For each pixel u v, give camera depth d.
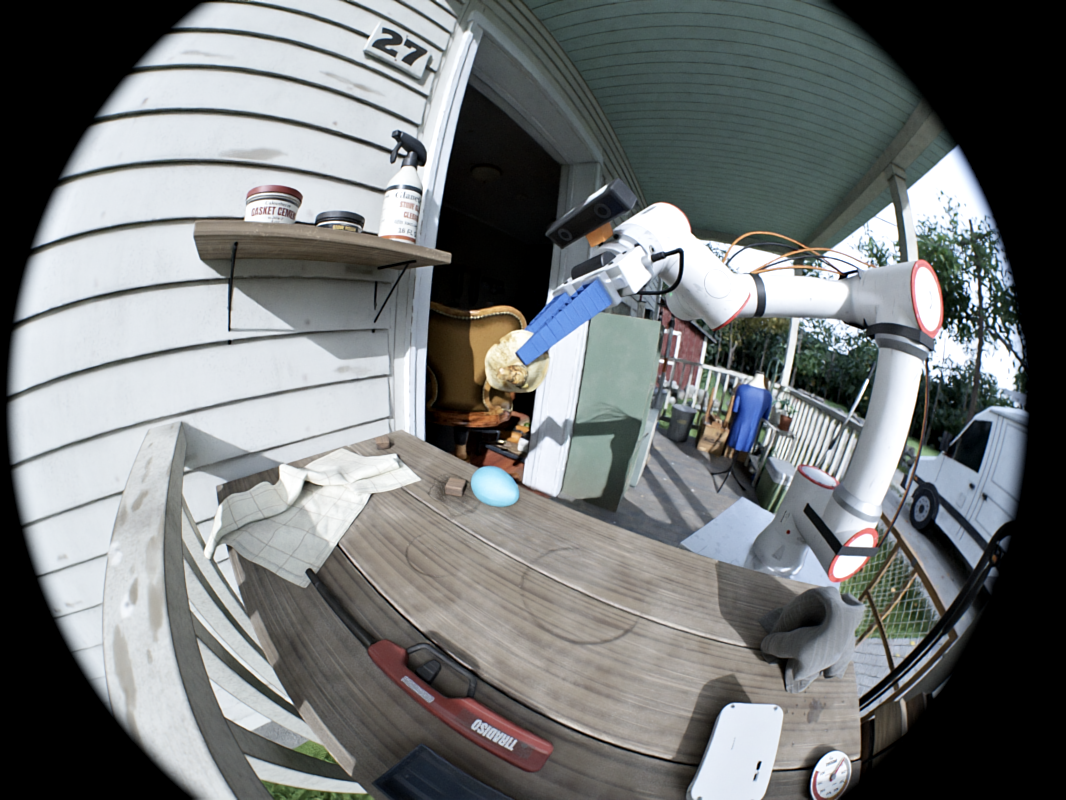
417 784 0.066
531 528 0.384
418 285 0.596
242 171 0.215
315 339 0.449
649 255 0.231
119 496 0.130
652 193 2.127
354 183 0.399
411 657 0.179
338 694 0.122
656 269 0.282
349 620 0.186
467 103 1.138
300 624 0.171
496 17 0.368
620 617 0.241
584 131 0.997
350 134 0.333
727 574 0.284
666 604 0.252
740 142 0.959
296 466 0.425
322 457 0.472
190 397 0.259
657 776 0.069
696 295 0.304
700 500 1.806
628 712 0.136
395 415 0.666
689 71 0.586
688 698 0.136
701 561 0.315
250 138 0.191
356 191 0.410
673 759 0.081
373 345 0.562
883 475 0.184
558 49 0.645
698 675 0.157
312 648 0.153
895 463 0.169
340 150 0.339
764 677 0.126
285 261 0.350
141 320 0.156
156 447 0.171
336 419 0.521
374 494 0.405
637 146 1.446
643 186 2.040
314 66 0.184
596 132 1.128
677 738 0.099
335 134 0.314
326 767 0.083
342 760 0.066
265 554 0.230
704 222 2.379
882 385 0.195
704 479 2.122
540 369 0.263
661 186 1.942
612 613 0.247
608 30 0.480
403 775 0.071
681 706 0.130
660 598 0.262
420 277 0.594
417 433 0.718
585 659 0.194
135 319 0.146
